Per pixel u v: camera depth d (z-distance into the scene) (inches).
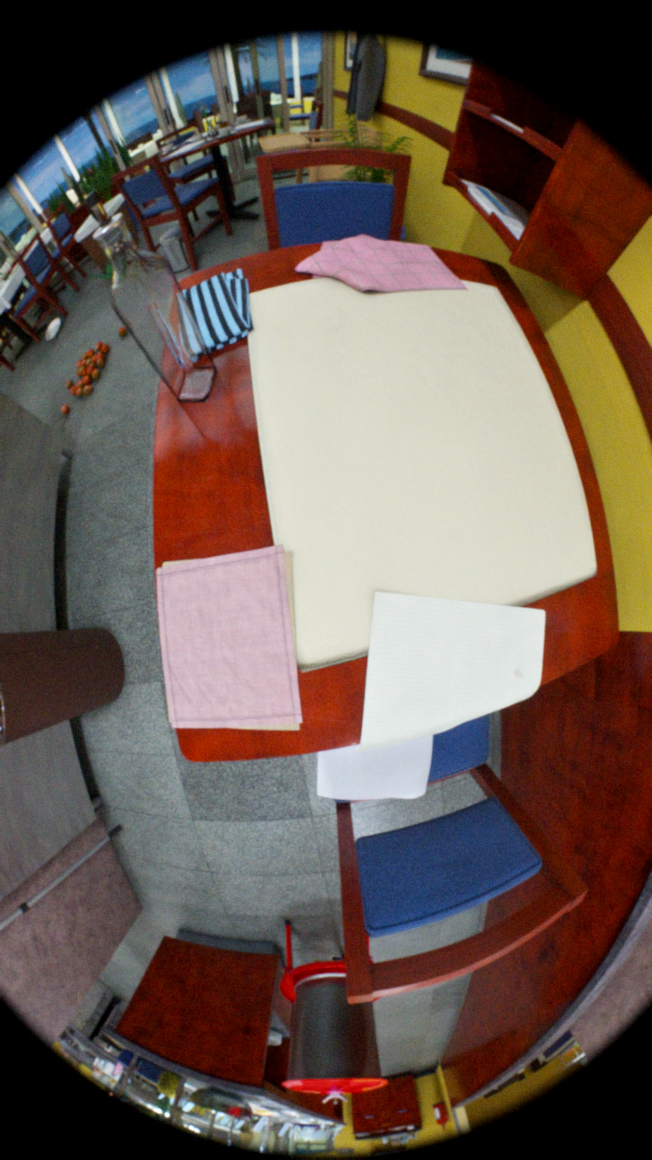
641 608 13.29
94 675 34.25
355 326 14.02
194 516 13.73
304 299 14.07
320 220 18.24
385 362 13.90
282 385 13.72
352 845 18.74
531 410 13.85
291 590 13.15
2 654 17.79
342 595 13.30
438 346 14.00
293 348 13.85
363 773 23.27
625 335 8.30
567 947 12.47
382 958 39.59
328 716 13.32
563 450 13.68
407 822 41.49
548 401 13.82
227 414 13.98
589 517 13.81
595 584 13.62
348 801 23.64
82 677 31.44
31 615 31.82
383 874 15.33
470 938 9.45
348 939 11.16
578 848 17.55
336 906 40.57
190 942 36.51
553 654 13.43
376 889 14.31
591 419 15.39
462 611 13.36
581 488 13.54
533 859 12.13
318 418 13.64
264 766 41.95
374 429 13.70
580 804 19.03
